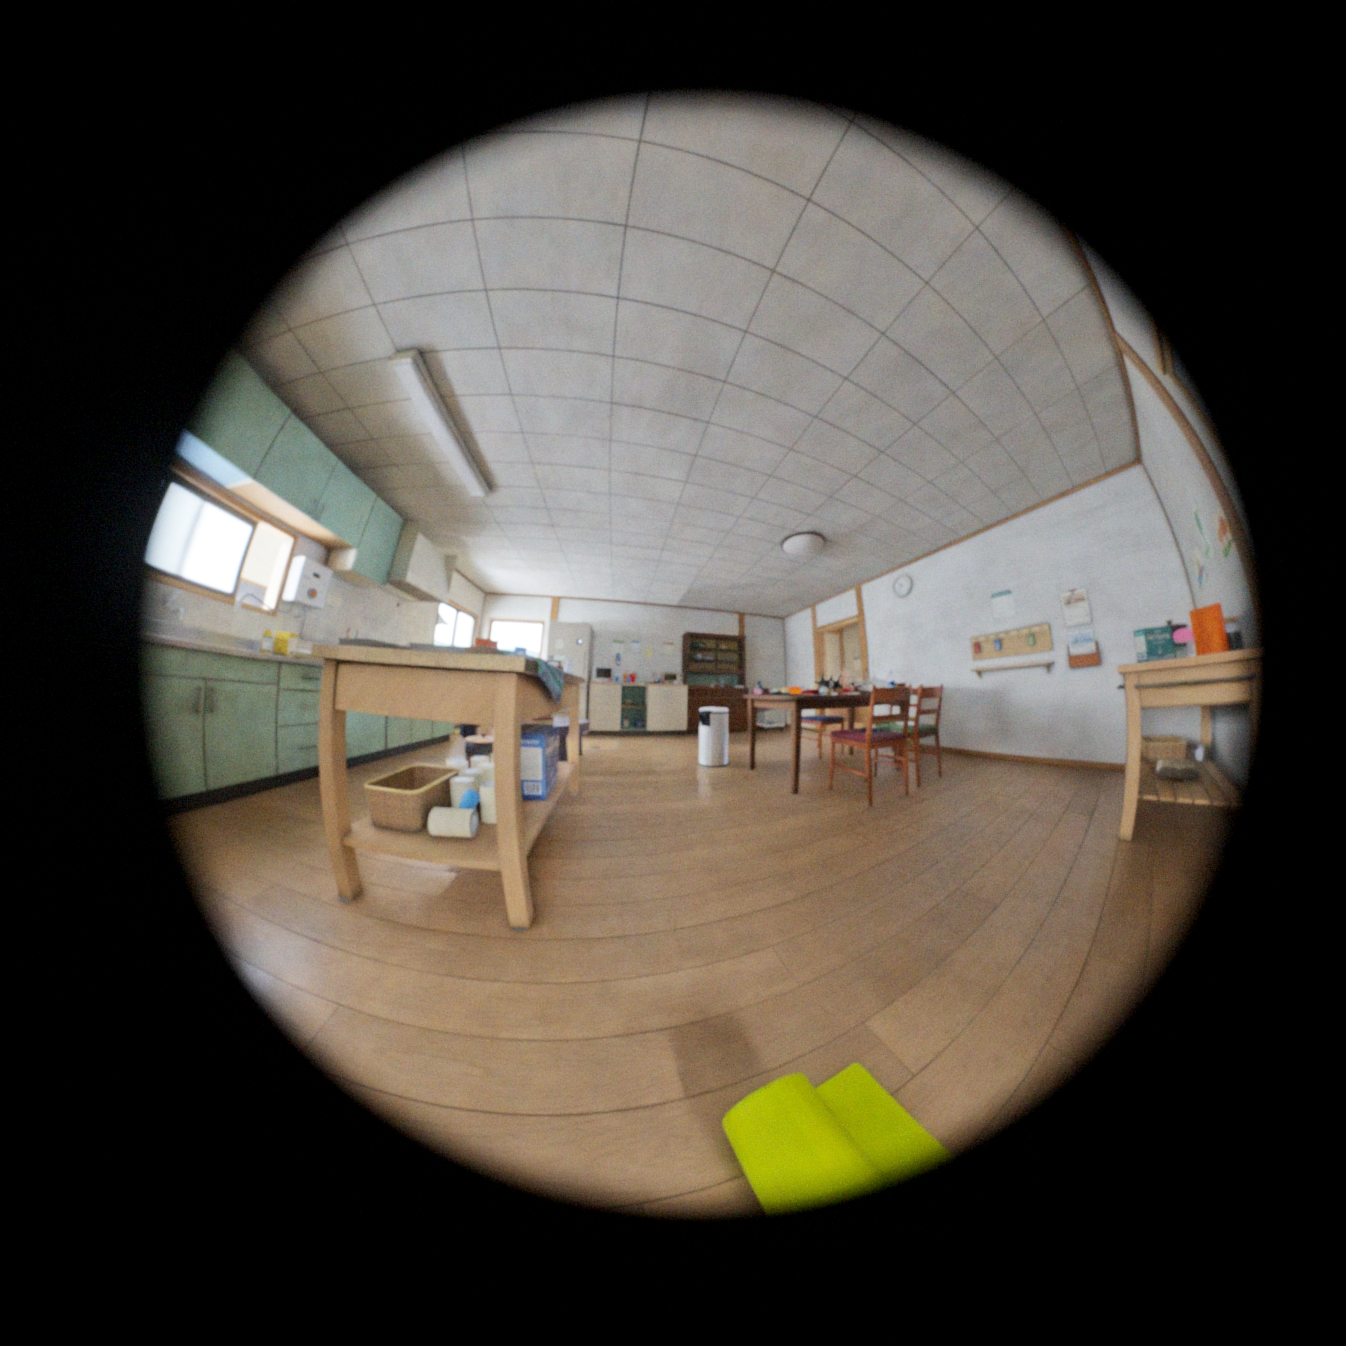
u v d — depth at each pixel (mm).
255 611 731
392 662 554
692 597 5024
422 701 602
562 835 1180
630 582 4311
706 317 863
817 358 1016
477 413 1222
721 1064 263
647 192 337
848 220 374
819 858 1025
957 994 292
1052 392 682
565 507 2358
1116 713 1009
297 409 597
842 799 1675
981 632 2251
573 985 424
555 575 3938
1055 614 1531
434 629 3041
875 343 865
